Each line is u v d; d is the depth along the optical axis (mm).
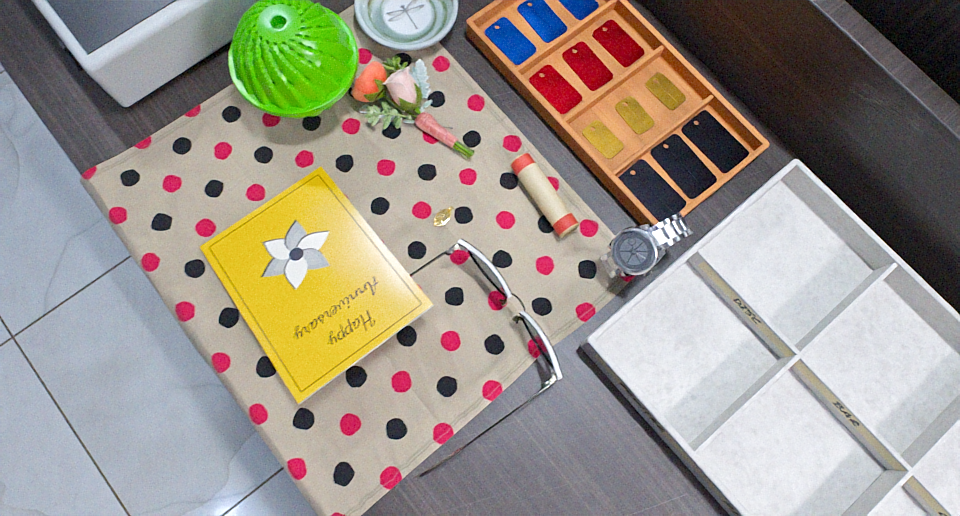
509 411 525
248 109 588
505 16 613
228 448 1374
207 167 572
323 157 577
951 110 452
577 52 604
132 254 553
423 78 595
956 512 508
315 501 504
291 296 518
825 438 520
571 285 552
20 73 593
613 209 572
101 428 1378
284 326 507
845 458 517
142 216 558
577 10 615
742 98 597
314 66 508
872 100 484
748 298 549
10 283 1454
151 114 585
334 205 552
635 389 497
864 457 517
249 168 573
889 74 459
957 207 483
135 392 1399
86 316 1439
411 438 517
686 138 585
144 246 550
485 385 529
